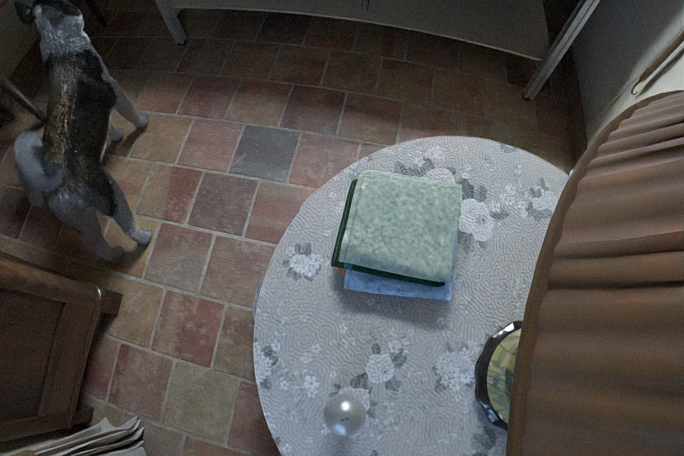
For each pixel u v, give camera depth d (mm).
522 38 1429
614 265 128
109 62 1696
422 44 1700
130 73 1662
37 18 884
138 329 1263
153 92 1615
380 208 587
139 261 1348
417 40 1709
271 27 1739
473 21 1454
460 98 1592
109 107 1217
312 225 635
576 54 1543
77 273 1329
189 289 1316
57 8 915
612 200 146
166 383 1203
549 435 126
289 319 584
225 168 1474
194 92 1606
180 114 1568
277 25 1744
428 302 593
